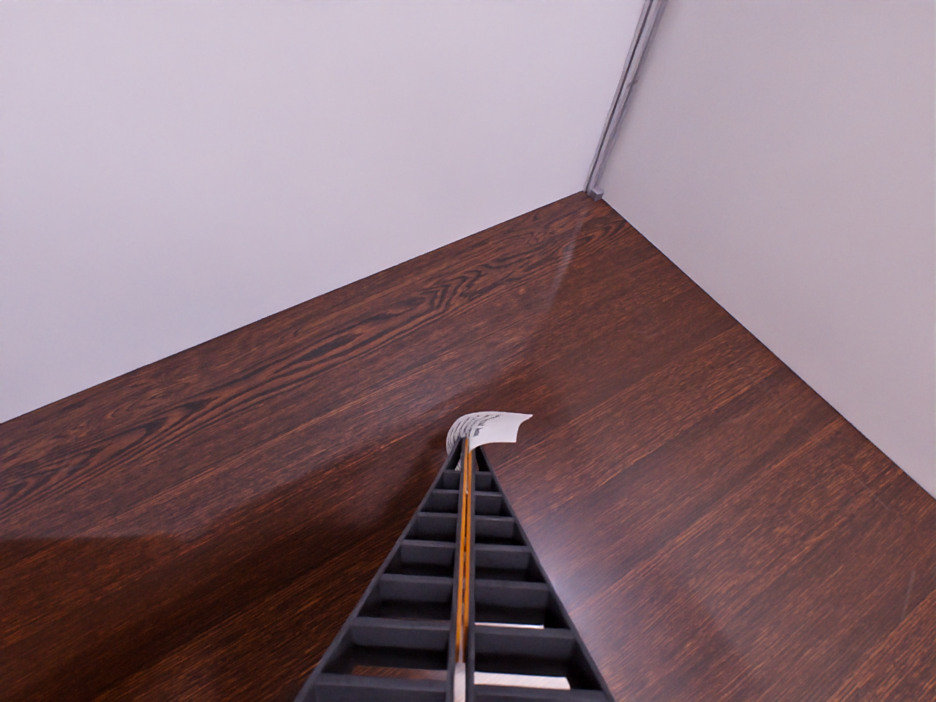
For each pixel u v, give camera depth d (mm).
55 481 435
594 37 450
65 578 385
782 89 379
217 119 330
